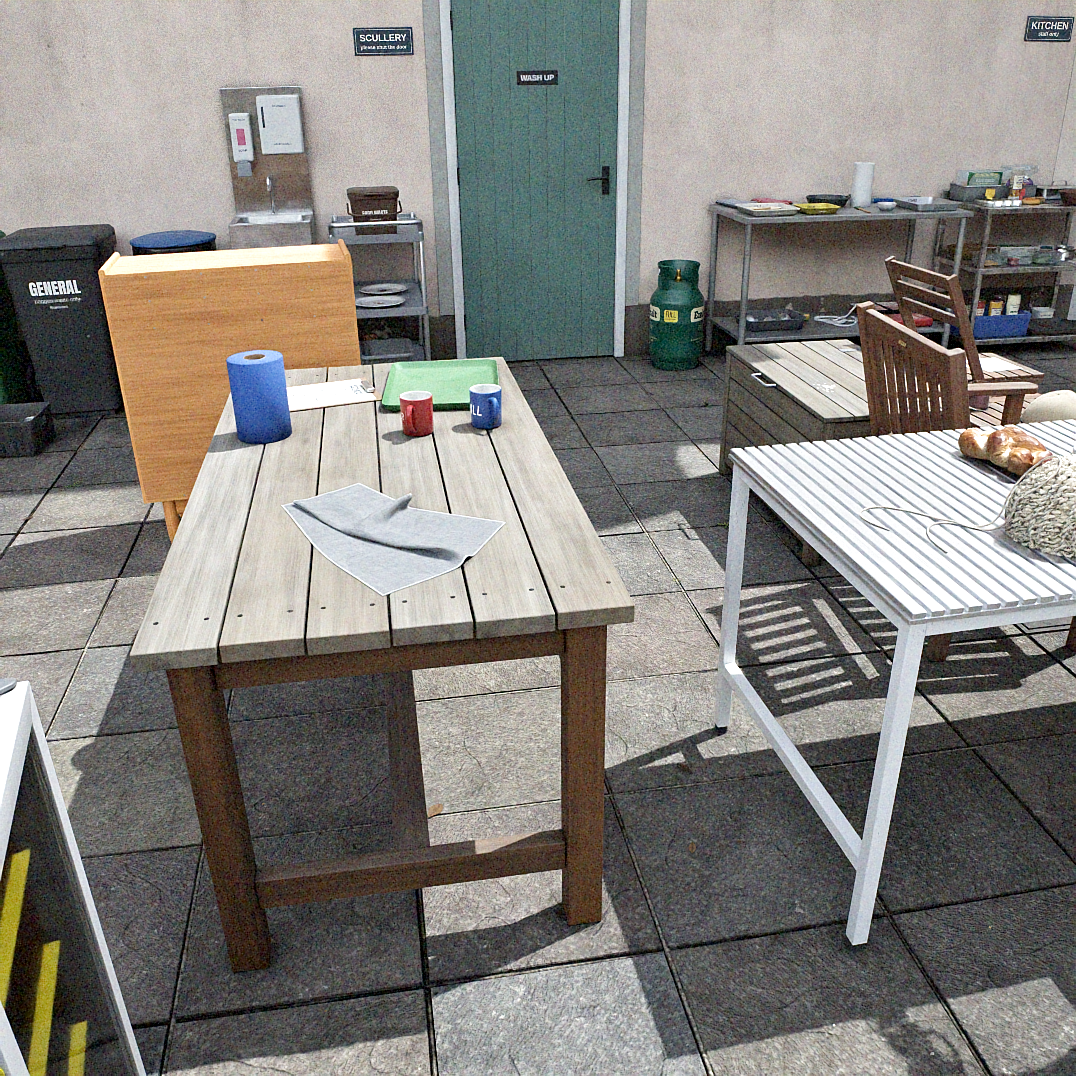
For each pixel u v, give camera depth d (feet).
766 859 7.008
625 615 5.307
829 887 6.752
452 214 17.674
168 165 16.572
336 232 15.972
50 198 16.469
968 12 17.700
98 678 9.240
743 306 17.299
